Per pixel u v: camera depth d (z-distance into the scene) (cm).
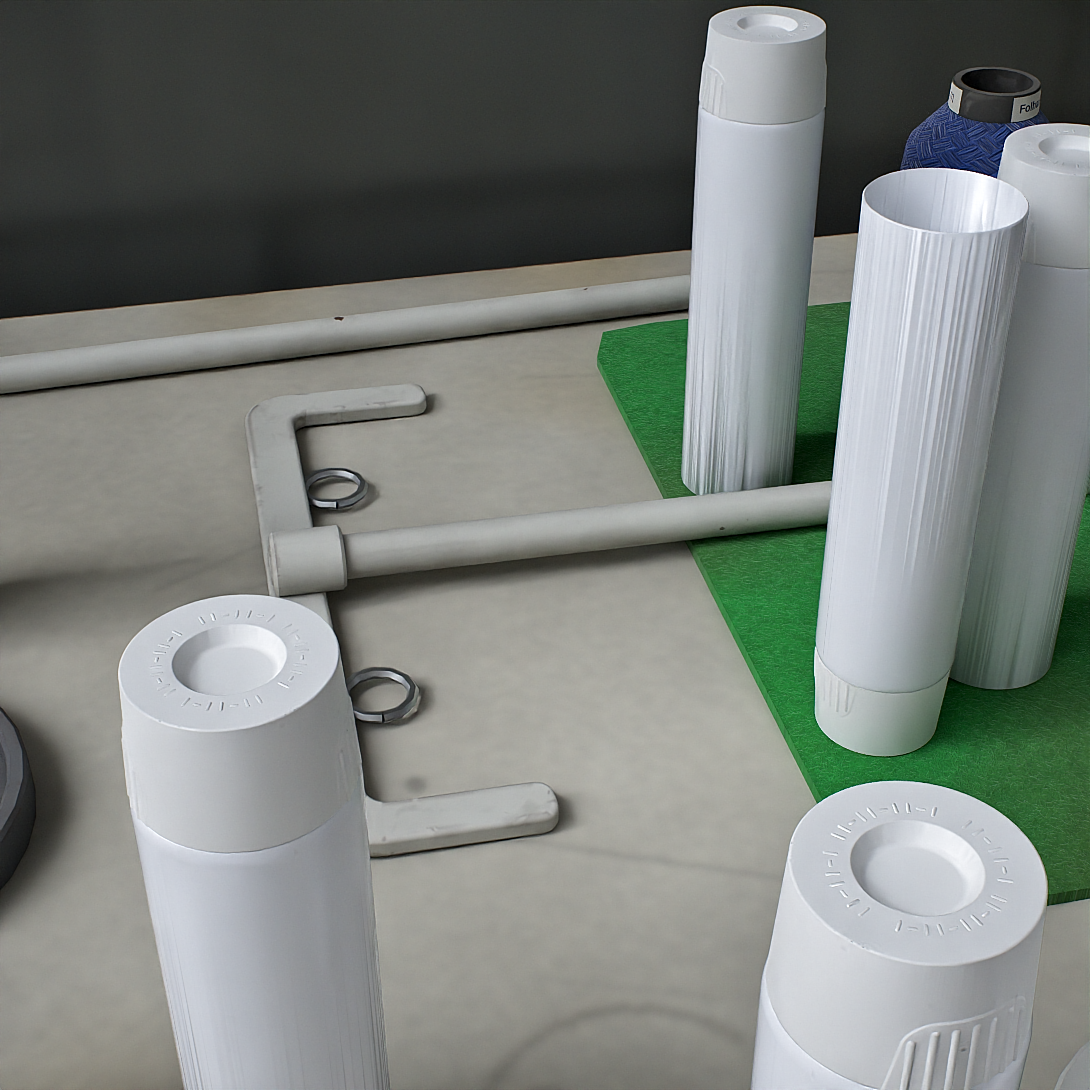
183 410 59.2
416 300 65.9
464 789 43.5
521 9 65.8
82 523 53.5
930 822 21.8
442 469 55.9
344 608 49.8
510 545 49.9
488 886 40.7
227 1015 26.5
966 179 38.2
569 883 40.8
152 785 24.4
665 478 54.7
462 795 42.4
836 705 43.4
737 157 47.0
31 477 55.7
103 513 53.9
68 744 45.0
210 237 68.2
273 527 52.0
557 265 68.3
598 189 70.6
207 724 23.5
